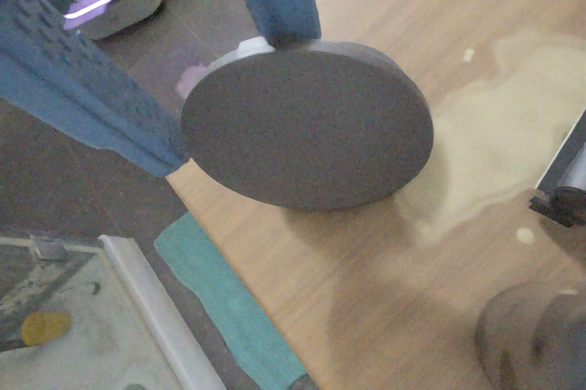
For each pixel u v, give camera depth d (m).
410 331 0.119
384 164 0.095
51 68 0.060
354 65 0.067
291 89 0.074
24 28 0.057
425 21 0.148
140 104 0.086
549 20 0.134
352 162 0.096
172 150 0.093
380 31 0.153
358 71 0.068
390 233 0.129
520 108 0.128
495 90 0.132
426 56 0.144
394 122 0.080
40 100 0.064
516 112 0.128
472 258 0.120
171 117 0.102
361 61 0.066
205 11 1.315
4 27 0.053
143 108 0.087
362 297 0.126
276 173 0.104
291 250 0.138
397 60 0.147
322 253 0.134
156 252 1.099
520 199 0.120
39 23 0.061
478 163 0.127
